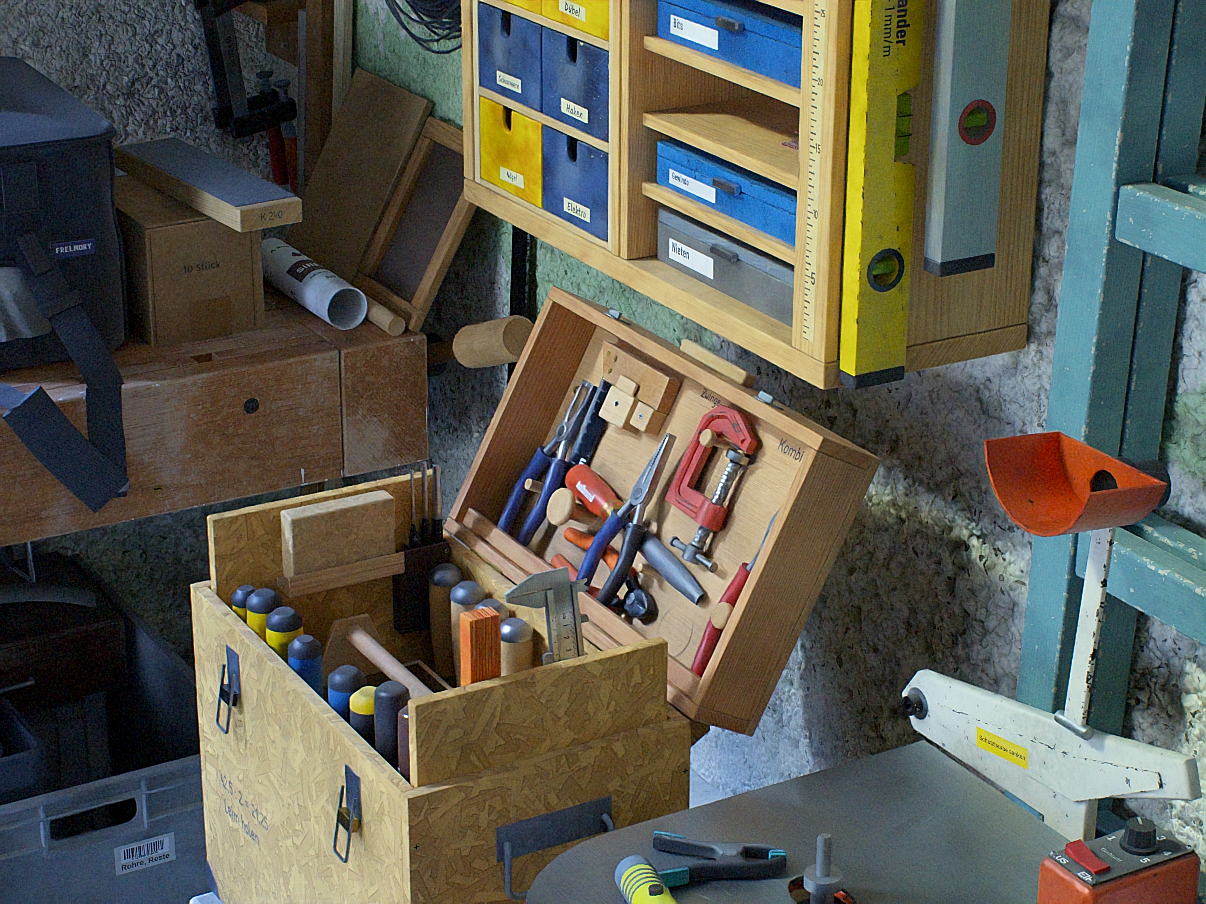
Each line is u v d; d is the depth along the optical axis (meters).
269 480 2.747
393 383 2.786
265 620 2.131
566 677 1.913
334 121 3.050
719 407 2.121
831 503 1.972
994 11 1.821
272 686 2.067
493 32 2.308
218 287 2.758
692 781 2.515
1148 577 1.829
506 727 1.899
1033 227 1.991
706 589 2.092
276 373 2.709
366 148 2.971
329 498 2.217
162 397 2.650
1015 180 1.966
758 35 1.969
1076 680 1.760
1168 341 1.862
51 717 3.135
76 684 3.089
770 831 1.781
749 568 2.041
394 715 1.923
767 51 1.962
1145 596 1.835
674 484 2.133
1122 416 1.868
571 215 2.243
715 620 2.026
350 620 2.219
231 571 2.191
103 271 2.671
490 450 2.301
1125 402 1.869
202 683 2.223
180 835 2.832
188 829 2.835
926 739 2.267
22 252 2.604
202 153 2.857
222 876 2.274
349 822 1.944
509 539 2.245
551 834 1.936
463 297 2.929
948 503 2.167
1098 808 2.021
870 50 1.825
